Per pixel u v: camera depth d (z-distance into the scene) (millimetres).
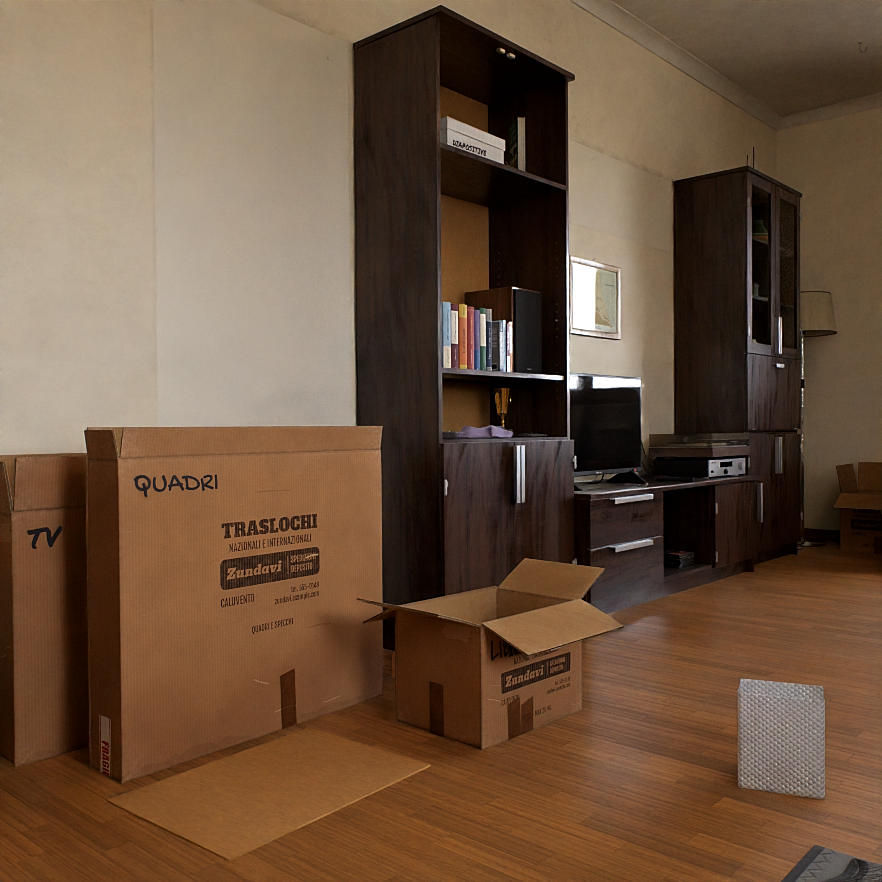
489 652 2078
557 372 3407
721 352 4666
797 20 4449
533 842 1606
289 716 2235
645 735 2157
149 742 1932
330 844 1603
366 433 2432
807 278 5800
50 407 2310
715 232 4678
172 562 1976
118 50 2446
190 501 2010
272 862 1538
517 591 2493
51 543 2037
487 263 3621
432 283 2846
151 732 1936
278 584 2207
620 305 4398
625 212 4469
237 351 2741
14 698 1980
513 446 3099
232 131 2724
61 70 2328
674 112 4852
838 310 5673
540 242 3452
